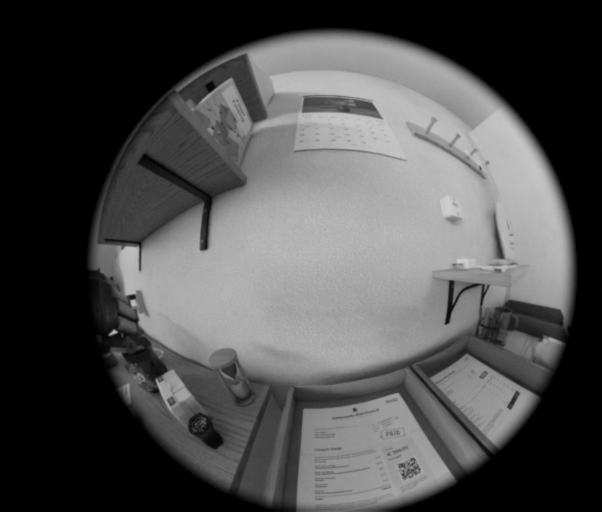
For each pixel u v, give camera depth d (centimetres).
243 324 21.7
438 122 22.8
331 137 20.5
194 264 20.1
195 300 20.4
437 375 18.0
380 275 23.2
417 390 14.6
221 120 7.1
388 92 20.0
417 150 22.6
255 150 19.7
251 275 21.5
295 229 21.7
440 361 20.6
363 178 22.1
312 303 22.6
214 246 20.4
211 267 20.6
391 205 22.8
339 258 22.5
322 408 16.5
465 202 24.7
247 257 21.3
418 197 23.2
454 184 24.1
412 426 8.9
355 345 23.6
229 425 7.5
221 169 13.0
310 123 19.7
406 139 22.2
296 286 22.2
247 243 21.1
